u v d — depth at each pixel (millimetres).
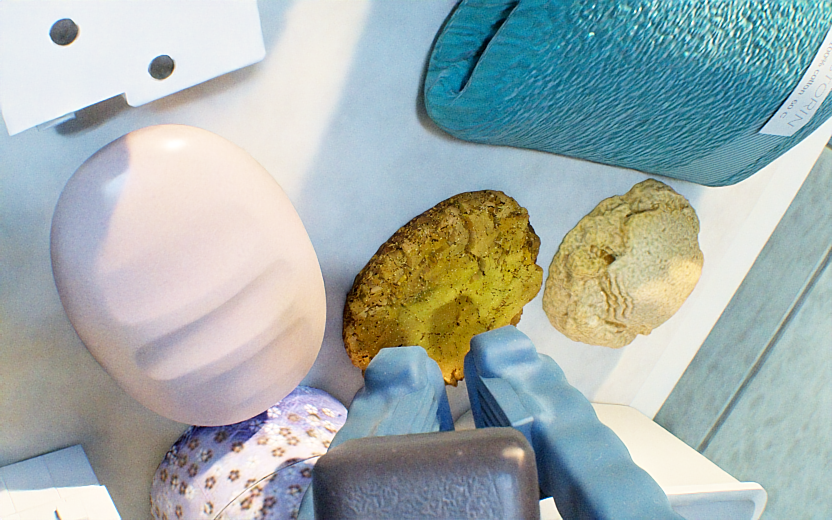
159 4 186
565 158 350
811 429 495
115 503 327
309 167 293
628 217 368
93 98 190
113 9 182
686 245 379
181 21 191
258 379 284
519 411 252
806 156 436
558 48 257
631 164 337
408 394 270
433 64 280
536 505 108
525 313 387
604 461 230
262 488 301
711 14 271
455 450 108
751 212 436
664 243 372
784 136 341
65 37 180
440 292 341
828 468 486
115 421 307
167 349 260
